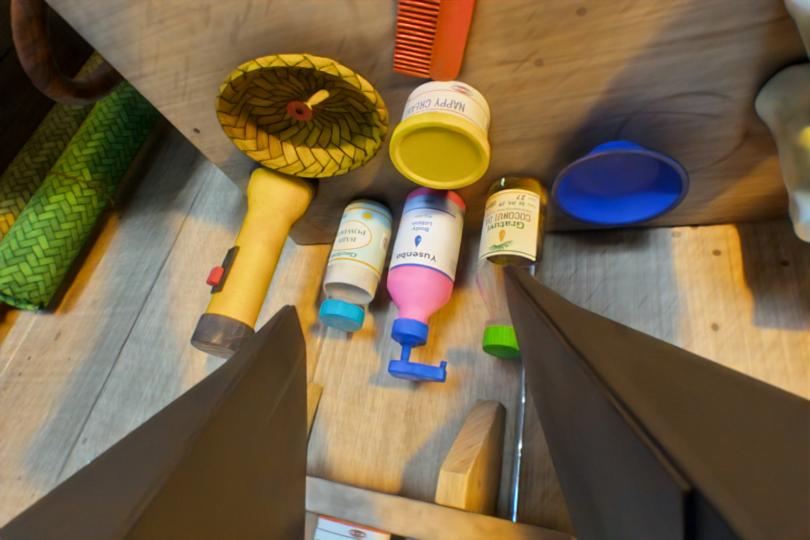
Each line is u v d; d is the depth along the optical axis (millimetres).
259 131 453
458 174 396
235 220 783
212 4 361
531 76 357
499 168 452
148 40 406
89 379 724
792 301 404
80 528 54
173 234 833
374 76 388
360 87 356
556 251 518
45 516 57
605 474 63
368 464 481
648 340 66
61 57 1167
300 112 436
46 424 711
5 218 871
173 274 777
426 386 499
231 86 390
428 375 416
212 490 68
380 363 535
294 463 97
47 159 937
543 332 81
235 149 514
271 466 87
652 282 459
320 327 596
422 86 381
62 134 965
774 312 405
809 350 382
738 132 362
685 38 308
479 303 523
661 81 338
